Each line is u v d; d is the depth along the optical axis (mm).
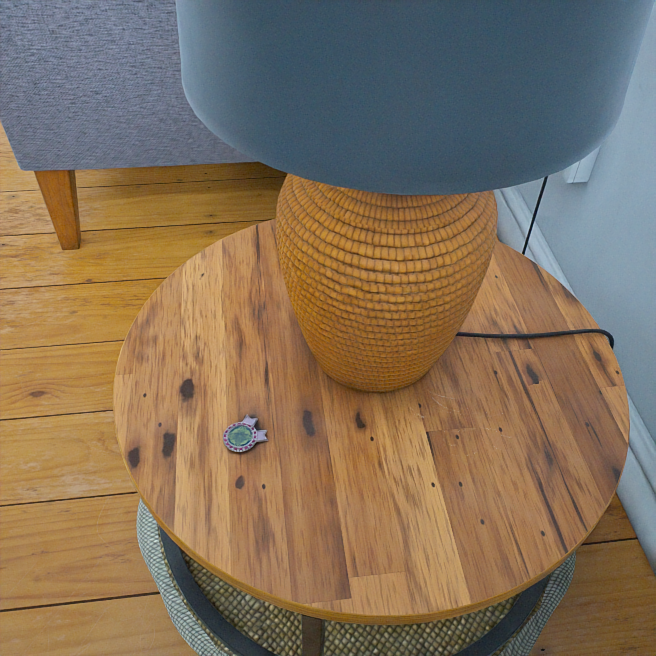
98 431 1041
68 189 1228
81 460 1005
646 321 900
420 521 642
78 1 971
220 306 833
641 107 874
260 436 699
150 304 833
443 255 572
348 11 356
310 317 658
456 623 849
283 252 638
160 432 705
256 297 846
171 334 800
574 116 421
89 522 938
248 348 787
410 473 678
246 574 604
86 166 1190
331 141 411
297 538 628
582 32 379
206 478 669
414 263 566
